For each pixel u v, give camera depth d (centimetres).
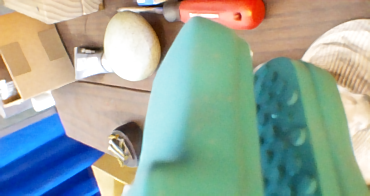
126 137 45.4
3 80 51.5
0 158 148.8
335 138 5.3
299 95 5.7
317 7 22.5
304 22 23.6
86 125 62.2
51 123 163.3
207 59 5.1
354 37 21.4
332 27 22.3
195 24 5.8
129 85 44.9
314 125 5.3
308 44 24.0
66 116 68.3
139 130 46.5
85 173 189.5
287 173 5.3
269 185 5.6
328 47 22.8
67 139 185.5
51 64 53.1
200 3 27.1
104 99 52.2
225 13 25.2
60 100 67.1
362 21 20.7
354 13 21.0
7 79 52.0
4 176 165.8
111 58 33.2
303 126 5.4
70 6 38.4
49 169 167.8
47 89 52.4
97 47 47.2
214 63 5.1
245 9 24.0
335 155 5.0
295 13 23.8
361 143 23.1
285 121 5.7
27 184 159.3
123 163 47.0
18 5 41.6
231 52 5.4
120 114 50.2
